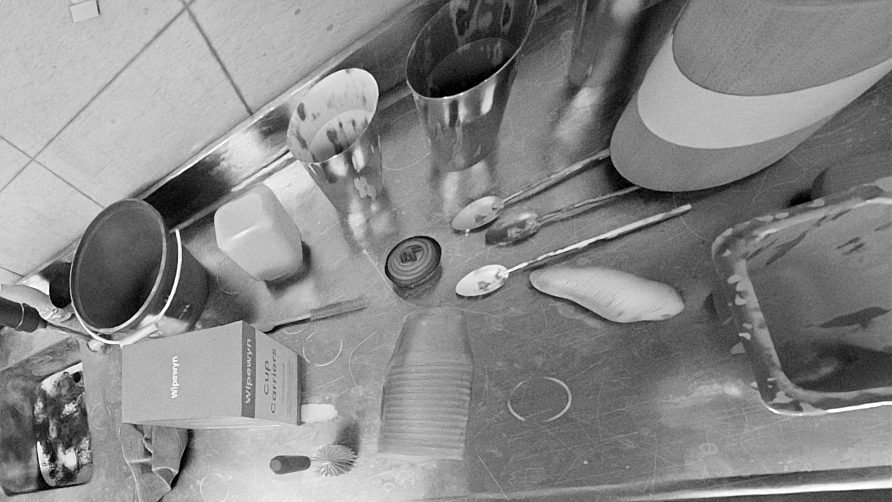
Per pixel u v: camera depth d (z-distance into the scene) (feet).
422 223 1.886
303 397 2.224
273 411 1.884
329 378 2.140
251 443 2.411
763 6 0.920
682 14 1.125
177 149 2.212
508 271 1.673
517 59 1.317
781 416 1.299
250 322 2.412
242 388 1.614
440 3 1.611
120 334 3.054
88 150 2.145
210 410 1.697
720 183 1.335
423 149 1.883
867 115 1.207
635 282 1.395
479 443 1.762
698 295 1.399
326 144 1.888
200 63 1.774
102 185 2.400
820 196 1.205
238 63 1.795
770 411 1.312
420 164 1.890
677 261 1.427
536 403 1.651
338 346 2.113
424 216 1.882
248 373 1.656
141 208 2.218
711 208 1.382
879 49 0.922
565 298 1.599
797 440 1.281
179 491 2.730
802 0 0.885
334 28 1.702
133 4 1.528
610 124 1.523
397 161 1.947
